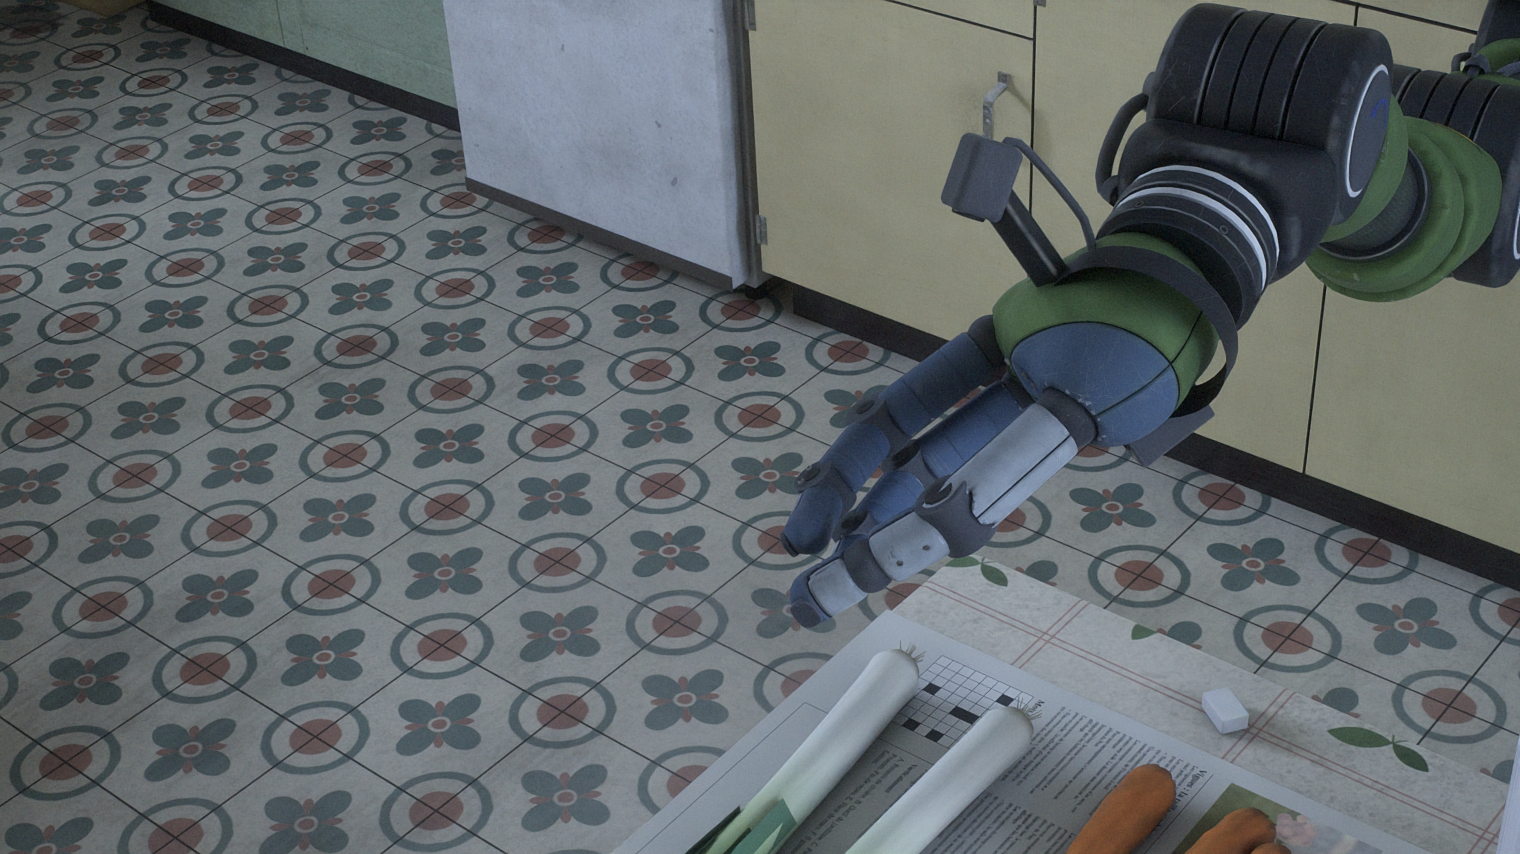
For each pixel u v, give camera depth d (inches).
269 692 100.57
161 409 120.84
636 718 97.79
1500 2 54.86
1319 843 49.06
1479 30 54.98
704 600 104.48
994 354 29.91
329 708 99.43
